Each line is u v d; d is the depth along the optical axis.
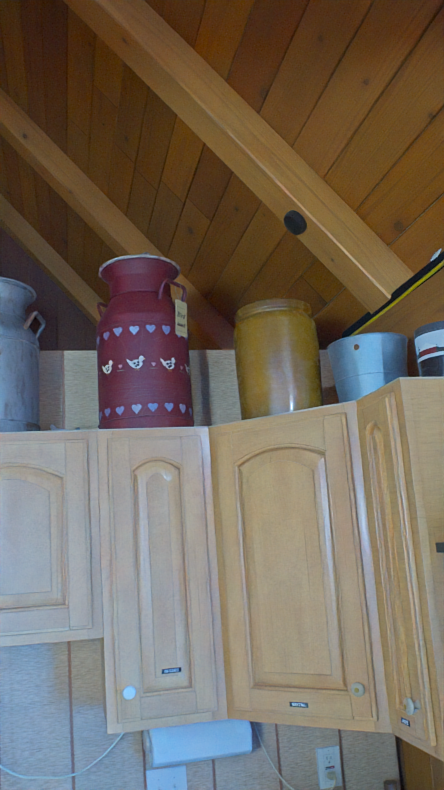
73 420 2.030
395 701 1.367
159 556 1.678
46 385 2.036
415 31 1.450
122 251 3.304
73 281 4.560
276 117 1.989
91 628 1.607
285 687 1.557
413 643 1.292
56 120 3.114
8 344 1.747
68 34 2.502
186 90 1.998
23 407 1.747
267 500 1.654
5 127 3.285
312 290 2.526
